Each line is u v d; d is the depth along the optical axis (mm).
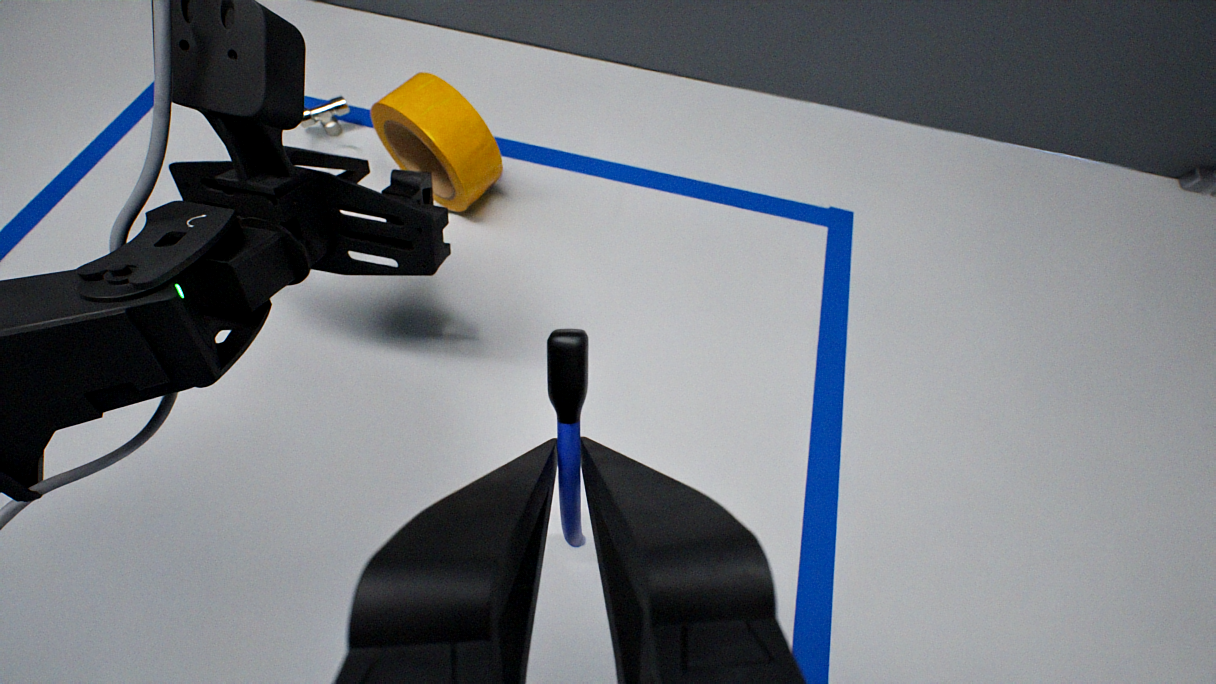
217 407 364
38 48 535
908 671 308
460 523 78
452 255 435
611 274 433
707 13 491
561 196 472
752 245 455
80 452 346
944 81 491
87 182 454
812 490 355
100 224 434
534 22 547
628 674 88
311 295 411
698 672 59
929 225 475
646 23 516
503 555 69
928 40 461
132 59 533
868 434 377
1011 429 384
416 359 389
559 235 450
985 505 356
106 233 430
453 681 57
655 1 493
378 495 341
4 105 494
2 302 155
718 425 375
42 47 536
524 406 375
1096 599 331
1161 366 415
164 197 451
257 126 202
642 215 465
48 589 308
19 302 156
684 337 408
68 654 293
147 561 317
